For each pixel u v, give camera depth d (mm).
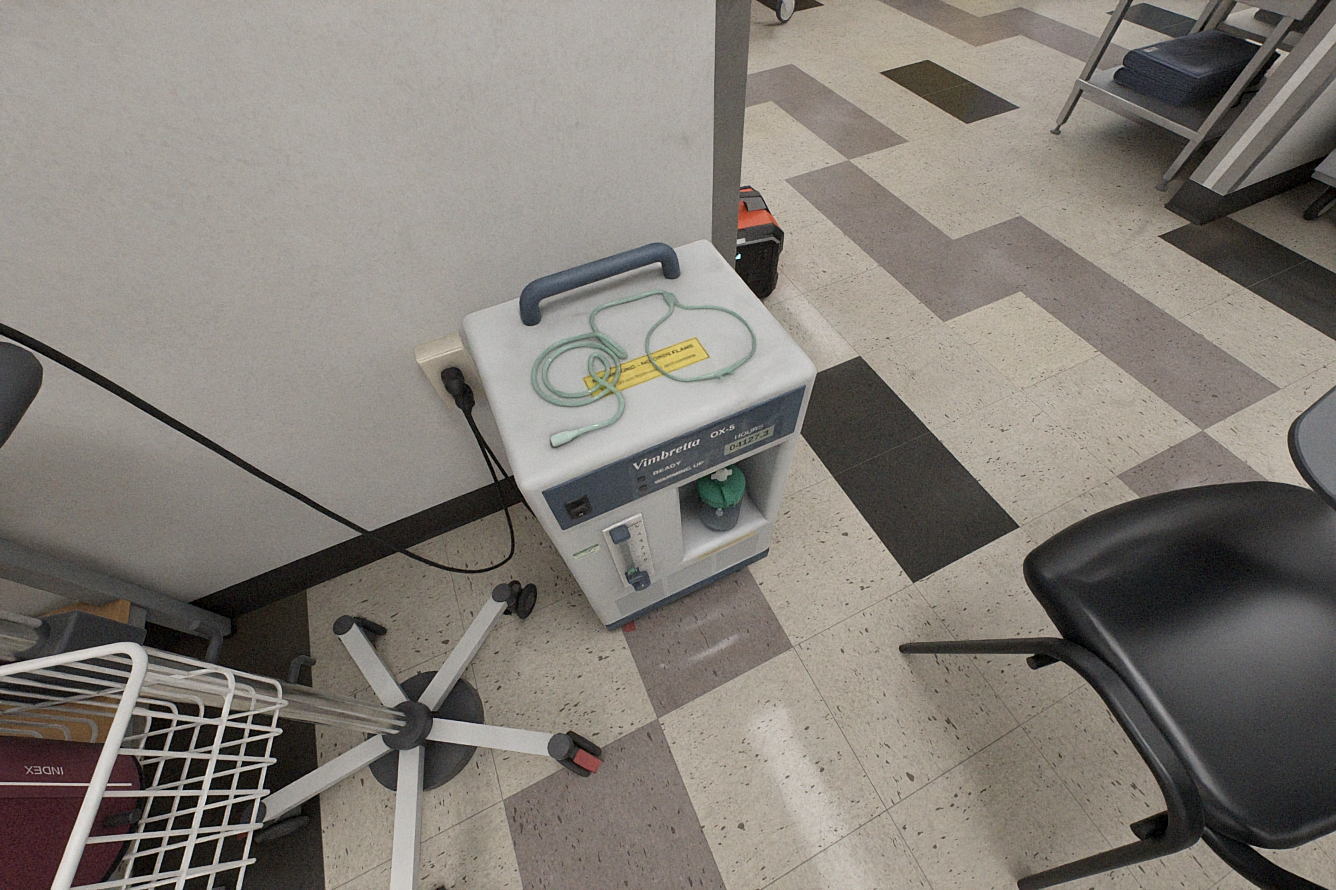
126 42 455
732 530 902
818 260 1707
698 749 941
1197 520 703
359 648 934
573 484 546
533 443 545
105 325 609
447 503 1134
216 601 1051
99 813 373
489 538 1189
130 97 480
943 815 875
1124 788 887
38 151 481
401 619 1092
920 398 1372
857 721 957
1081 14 2792
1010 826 864
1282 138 1538
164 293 610
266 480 505
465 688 918
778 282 1652
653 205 801
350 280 690
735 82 710
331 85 534
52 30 433
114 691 387
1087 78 1939
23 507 733
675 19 623
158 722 997
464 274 753
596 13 585
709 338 623
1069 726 941
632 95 667
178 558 927
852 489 1228
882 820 874
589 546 681
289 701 579
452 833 884
